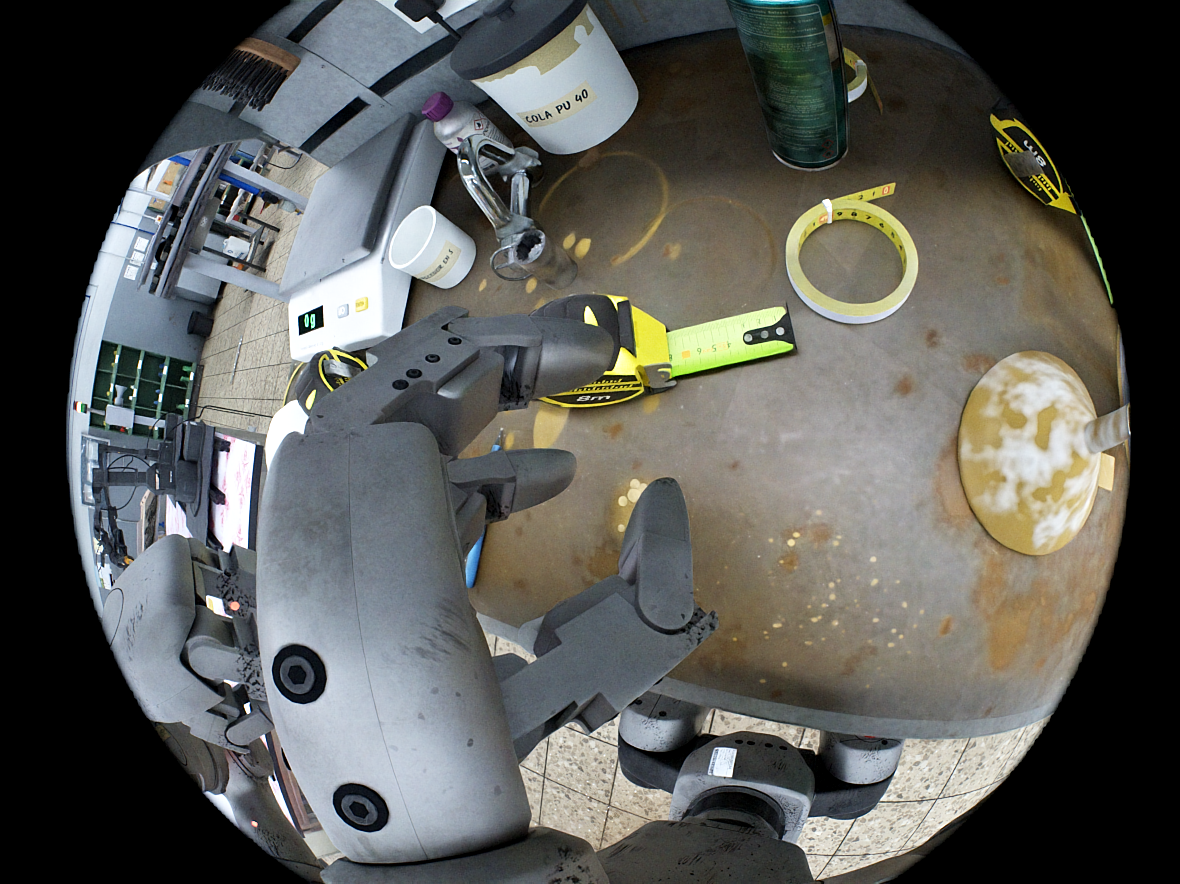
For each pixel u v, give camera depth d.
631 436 0.291
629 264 0.310
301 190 3.010
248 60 0.218
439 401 0.094
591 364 0.135
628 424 0.294
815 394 0.239
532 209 0.365
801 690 0.217
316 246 0.427
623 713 0.424
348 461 0.065
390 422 0.082
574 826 1.114
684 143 0.302
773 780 0.285
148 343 3.338
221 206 2.484
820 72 0.164
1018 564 0.167
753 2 0.130
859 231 0.234
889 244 0.224
